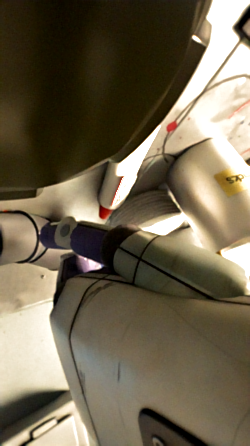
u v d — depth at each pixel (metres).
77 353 0.051
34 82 0.051
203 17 0.054
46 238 0.104
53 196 0.201
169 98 0.071
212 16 0.107
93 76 0.055
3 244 0.152
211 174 0.191
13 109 0.055
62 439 0.199
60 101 0.058
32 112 0.058
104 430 0.051
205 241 0.201
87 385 0.051
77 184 0.197
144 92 0.064
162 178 0.247
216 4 0.103
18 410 0.233
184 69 0.063
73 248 0.089
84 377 0.051
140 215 0.249
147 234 0.066
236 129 0.209
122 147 0.084
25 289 0.279
